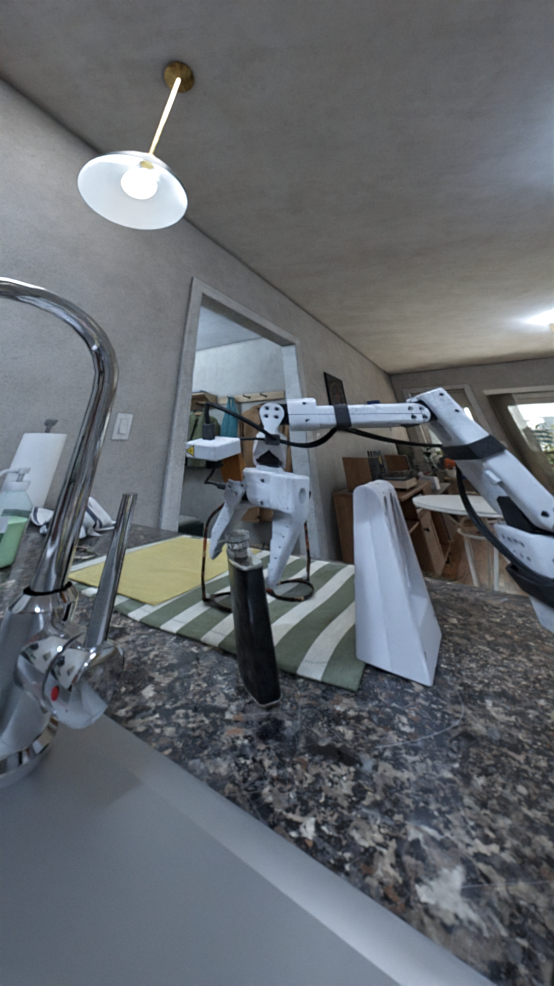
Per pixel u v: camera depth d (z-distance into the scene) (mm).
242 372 3124
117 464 1064
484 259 2470
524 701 207
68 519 227
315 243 2283
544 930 108
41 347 1003
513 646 265
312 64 1221
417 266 2567
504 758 169
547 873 123
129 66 1229
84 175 704
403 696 211
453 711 199
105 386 290
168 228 1841
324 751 172
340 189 1808
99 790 151
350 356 4288
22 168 1190
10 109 1245
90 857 126
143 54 1192
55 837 132
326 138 1512
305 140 1522
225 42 1156
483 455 254
